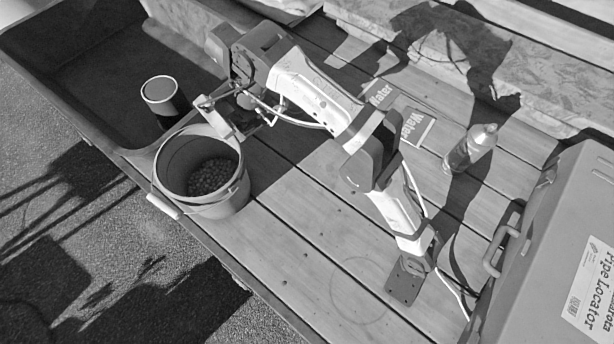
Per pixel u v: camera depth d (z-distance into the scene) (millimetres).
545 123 840
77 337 1125
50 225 1327
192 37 1022
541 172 820
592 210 627
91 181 1434
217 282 1229
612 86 829
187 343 1123
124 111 883
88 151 1514
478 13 1005
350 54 1030
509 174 815
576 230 605
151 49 1011
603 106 793
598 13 813
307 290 663
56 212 1356
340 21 1061
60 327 1139
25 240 1293
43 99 1668
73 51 979
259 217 741
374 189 466
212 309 1180
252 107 551
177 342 1124
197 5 904
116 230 1323
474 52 883
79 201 1384
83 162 1483
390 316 641
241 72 431
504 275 620
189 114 706
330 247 709
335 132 426
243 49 403
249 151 832
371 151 381
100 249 1282
